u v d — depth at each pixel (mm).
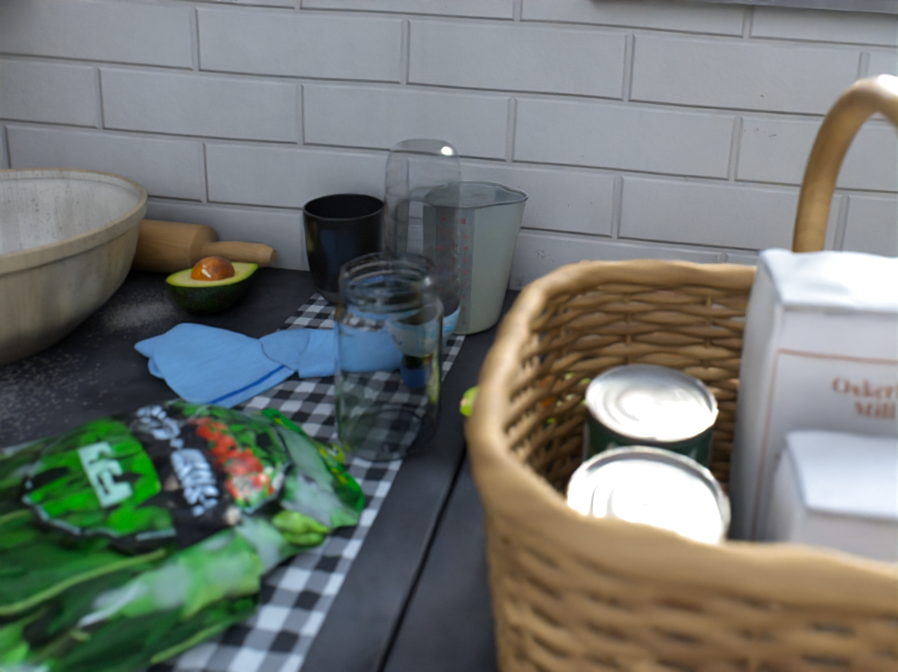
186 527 404
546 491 281
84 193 769
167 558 395
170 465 437
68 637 359
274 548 434
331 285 761
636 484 371
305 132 826
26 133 859
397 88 806
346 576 447
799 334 387
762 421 397
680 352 512
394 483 526
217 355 657
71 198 771
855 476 326
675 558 259
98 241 624
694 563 257
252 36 809
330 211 808
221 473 441
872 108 358
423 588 441
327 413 598
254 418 557
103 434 463
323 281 761
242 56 815
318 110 819
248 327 725
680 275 498
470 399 584
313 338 681
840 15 746
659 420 421
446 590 441
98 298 652
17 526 391
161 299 770
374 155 824
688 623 267
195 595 385
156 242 805
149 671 381
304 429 577
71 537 387
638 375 468
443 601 433
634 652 279
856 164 775
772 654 266
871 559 311
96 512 402
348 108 816
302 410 600
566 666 295
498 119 802
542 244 827
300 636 406
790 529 320
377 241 772
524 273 836
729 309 506
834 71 758
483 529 489
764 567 255
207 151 842
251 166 841
